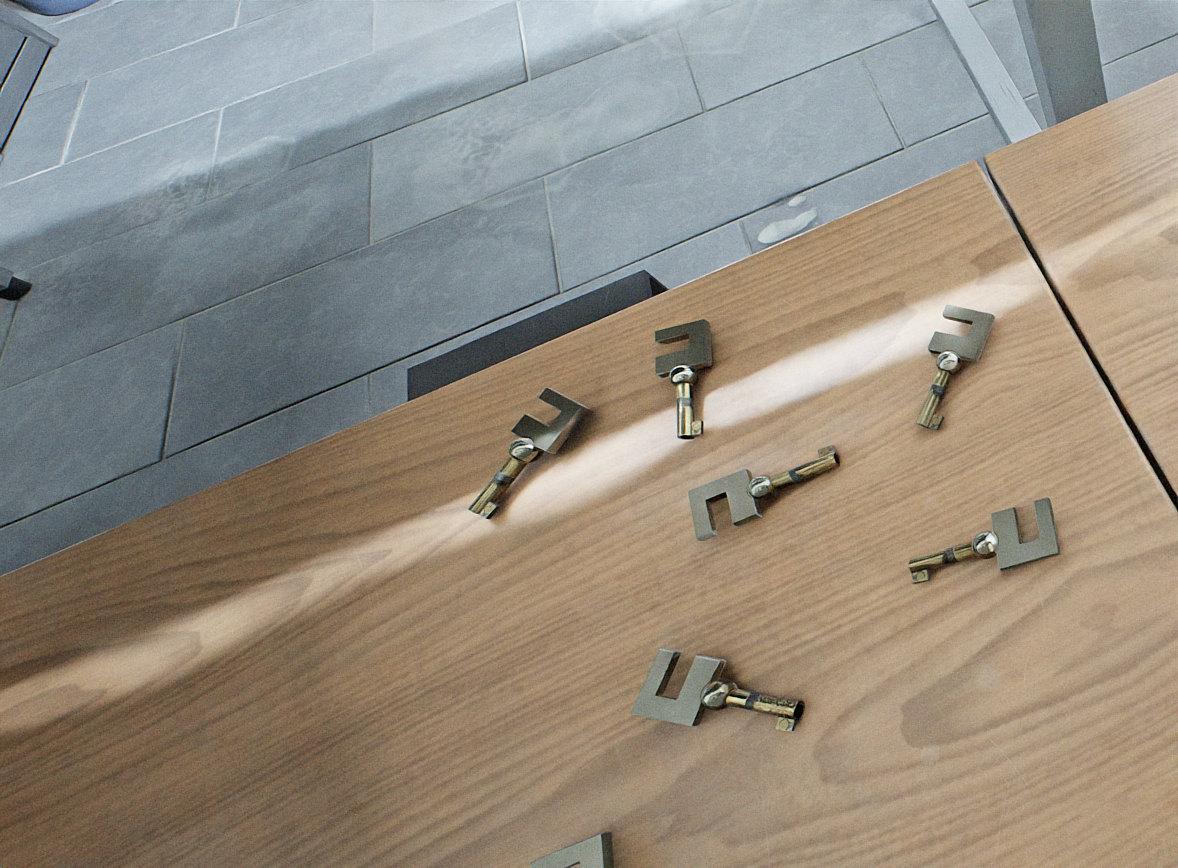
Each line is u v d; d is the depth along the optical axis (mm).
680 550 285
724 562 281
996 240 343
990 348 316
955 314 312
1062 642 257
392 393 971
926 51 1202
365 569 293
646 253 1048
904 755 244
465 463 312
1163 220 340
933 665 257
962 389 308
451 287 1049
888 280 338
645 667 265
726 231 1054
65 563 306
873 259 344
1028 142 371
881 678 256
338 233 1122
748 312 336
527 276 1046
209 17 1434
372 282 1067
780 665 261
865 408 307
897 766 243
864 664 259
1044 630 259
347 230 1123
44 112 1334
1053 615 261
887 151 1101
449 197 1138
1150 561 267
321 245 1113
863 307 332
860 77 1184
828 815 238
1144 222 341
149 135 1277
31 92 1368
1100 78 438
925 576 267
